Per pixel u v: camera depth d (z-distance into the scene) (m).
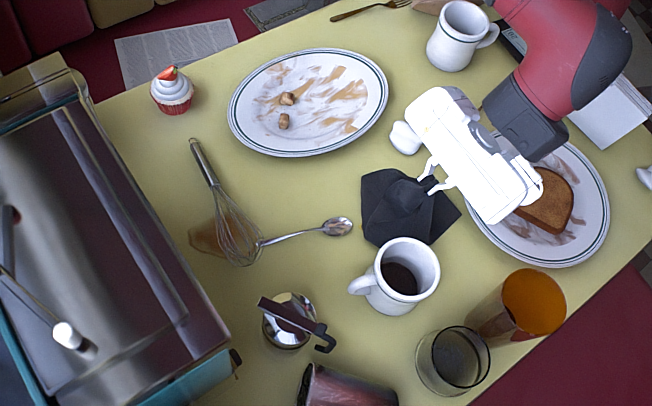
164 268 0.402
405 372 0.723
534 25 0.566
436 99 0.692
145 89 0.865
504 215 0.677
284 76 0.895
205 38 1.288
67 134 0.426
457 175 0.701
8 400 0.442
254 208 0.799
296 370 0.705
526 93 0.603
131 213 0.417
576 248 0.820
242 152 0.838
